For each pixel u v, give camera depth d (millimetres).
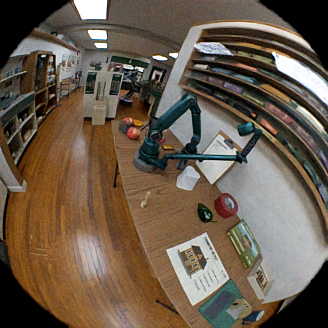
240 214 594
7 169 381
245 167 578
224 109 660
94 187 1203
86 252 671
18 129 664
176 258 339
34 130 1214
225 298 188
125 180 541
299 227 233
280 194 382
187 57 853
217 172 701
